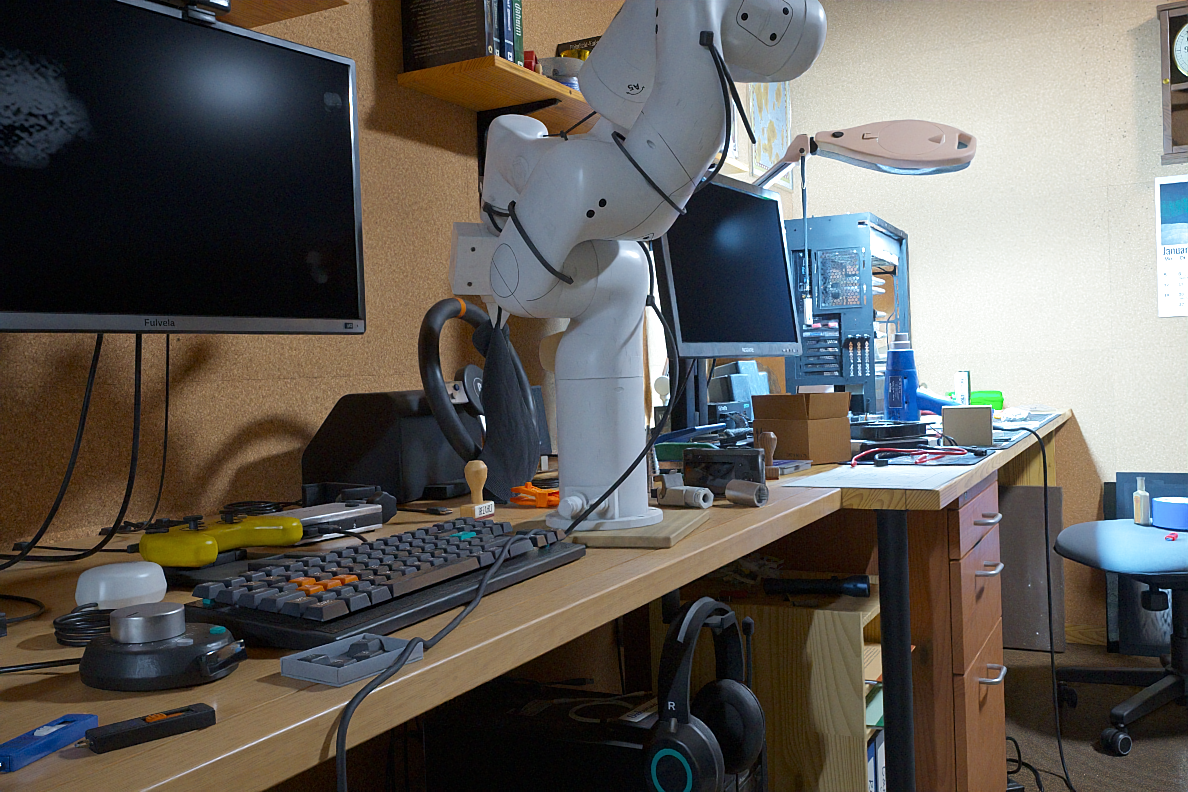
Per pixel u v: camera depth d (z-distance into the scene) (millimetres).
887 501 1459
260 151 1152
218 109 1110
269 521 1022
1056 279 3398
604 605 858
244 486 1516
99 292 1000
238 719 564
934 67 3548
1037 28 3399
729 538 1105
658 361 2759
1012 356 3466
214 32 1108
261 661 679
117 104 1018
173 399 1412
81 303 985
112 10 1016
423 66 1833
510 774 1460
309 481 1538
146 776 486
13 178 937
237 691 615
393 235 1824
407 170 1862
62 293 971
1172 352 3255
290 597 728
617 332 1118
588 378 1113
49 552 1171
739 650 1189
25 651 729
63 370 1273
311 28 1660
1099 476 3360
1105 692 2893
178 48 1073
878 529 1479
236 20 1485
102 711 587
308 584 772
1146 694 2519
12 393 1216
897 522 1463
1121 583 3272
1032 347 3438
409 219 1864
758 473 1401
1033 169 3418
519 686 1666
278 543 1019
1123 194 3302
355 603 729
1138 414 3303
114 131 1015
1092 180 3341
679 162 1020
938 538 1741
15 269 937
